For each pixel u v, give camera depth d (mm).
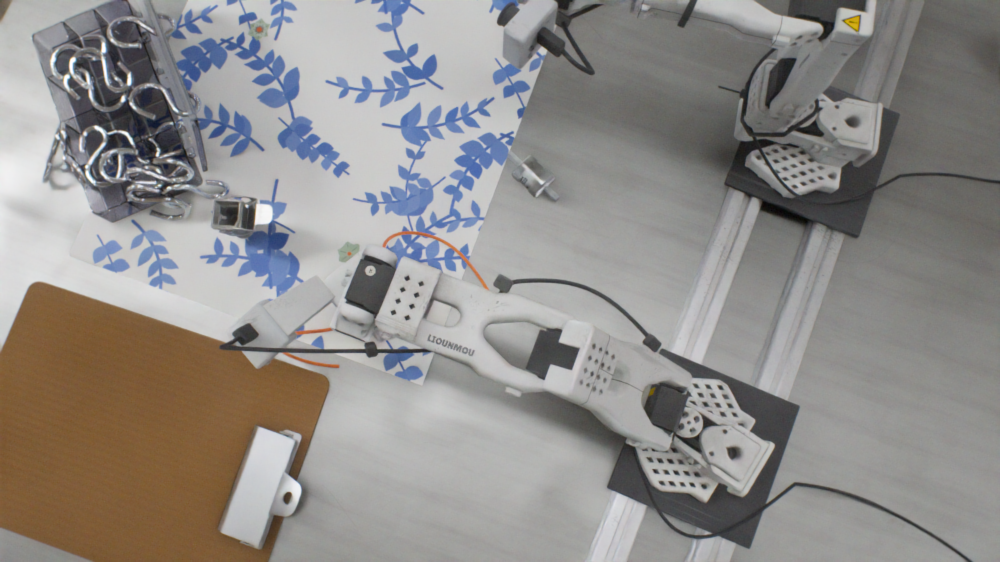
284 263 779
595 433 751
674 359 728
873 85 785
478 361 532
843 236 756
